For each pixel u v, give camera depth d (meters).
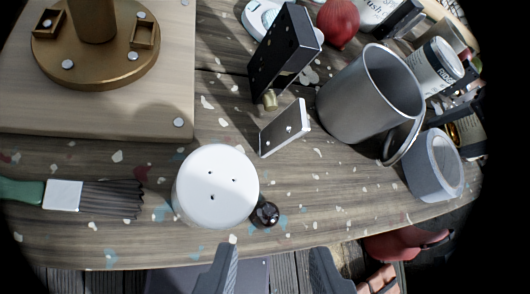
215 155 0.151
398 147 0.264
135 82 0.209
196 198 0.135
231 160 0.153
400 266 1.156
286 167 0.247
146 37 0.216
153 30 0.212
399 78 0.267
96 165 0.184
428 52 0.348
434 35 0.468
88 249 0.157
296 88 0.304
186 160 0.144
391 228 0.261
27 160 0.165
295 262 0.989
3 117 0.155
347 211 0.249
